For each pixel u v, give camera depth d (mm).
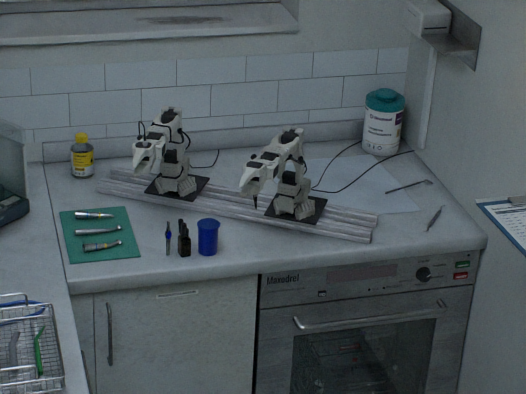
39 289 2401
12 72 2808
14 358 2124
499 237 2658
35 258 2513
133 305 2544
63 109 2897
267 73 3012
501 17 2550
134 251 2555
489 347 2765
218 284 2582
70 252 2537
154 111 2974
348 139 3175
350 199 2845
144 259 2533
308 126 3113
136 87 2924
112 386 2644
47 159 2938
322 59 3038
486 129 2676
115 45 2853
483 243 2718
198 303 2593
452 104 2853
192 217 2720
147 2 2998
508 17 2518
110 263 2510
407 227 2729
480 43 2667
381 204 2829
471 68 2713
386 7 3018
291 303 2668
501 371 2711
